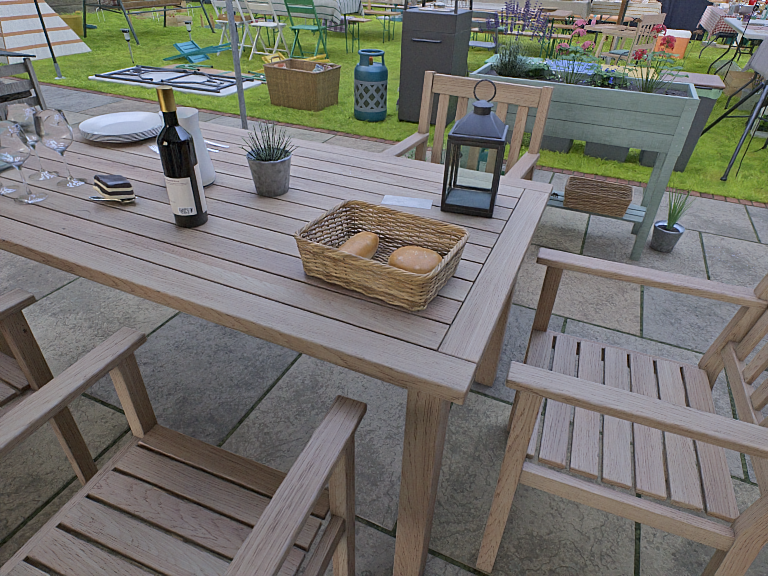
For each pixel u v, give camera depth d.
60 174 1.371
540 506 1.384
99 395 1.680
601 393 0.846
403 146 1.906
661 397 1.152
